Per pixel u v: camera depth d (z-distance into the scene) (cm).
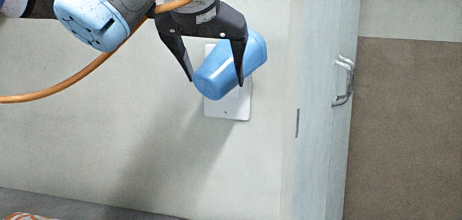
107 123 93.3
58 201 97.3
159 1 85.5
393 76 183.5
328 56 122.8
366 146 191.4
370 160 192.0
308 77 100.7
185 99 87.7
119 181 95.0
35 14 51.1
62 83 50.3
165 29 62.8
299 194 104.3
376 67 184.6
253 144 85.7
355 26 173.8
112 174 95.2
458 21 173.6
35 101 97.0
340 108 156.6
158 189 92.9
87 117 94.3
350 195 197.0
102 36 43.5
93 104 93.4
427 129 183.7
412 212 191.3
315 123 114.5
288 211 94.6
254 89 83.7
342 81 154.5
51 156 98.5
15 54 96.2
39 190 101.0
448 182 185.2
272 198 86.6
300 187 104.6
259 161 86.0
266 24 80.9
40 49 94.4
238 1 81.5
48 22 92.7
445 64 177.5
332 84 134.3
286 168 89.0
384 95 185.7
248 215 88.6
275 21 80.4
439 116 181.6
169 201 92.7
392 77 183.6
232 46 64.2
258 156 85.8
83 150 96.0
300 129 98.3
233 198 88.8
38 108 97.1
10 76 97.6
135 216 92.1
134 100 90.7
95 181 96.6
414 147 186.3
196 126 88.1
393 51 181.7
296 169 98.5
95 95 92.8
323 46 114.2
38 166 99.9
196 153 89.1
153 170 92.4
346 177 196.1
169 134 90.0
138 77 89.5
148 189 93.5
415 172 188.0
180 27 61.7
